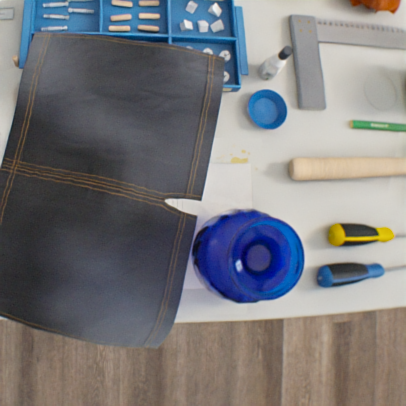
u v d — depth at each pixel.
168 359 1.233
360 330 1.250
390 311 1.263
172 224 0.590
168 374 1.223
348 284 0.556
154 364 1.230
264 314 0.568
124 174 0.581
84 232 0.561
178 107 0.614
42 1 0.659
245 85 0.639
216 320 0.567
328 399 1.202
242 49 0.628
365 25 0.658
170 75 0.613
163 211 0.592
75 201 0.566
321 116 0.631
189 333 1.251
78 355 1.233
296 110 0.632
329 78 0.644
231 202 0.600
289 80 0.642
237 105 0.632
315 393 1.207
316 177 0.588
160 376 1.222
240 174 0.609
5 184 0.592
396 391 1.203
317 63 0.634
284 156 0.616
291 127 0.626
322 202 0.602
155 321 0.563
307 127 0.627
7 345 1.235
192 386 1.215
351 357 1.231
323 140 0.623
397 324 1.253
